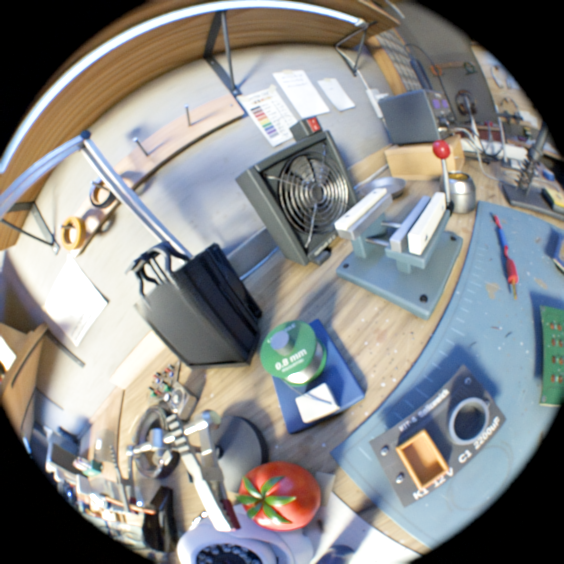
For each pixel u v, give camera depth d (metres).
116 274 0.259
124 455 0.137
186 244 0.317
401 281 0.151
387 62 0.267
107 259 0.241
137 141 0.156
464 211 0.157
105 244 0.231
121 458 0.131
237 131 0.277
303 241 0.252
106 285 0.252
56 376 0.180
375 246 0.201
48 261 0.152
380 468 0.062
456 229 0.157
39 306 0.145
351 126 0.381
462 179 0.148
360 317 0.167
